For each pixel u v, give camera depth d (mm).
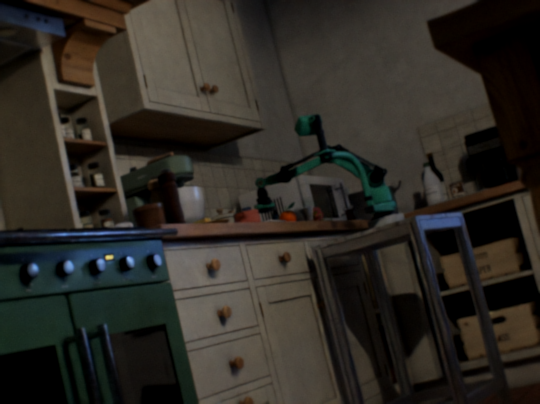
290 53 5001
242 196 4015
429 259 2978
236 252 2847
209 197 3905
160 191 2724
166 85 3258
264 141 4569
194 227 2596
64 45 2723
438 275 4166
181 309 2486
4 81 2769
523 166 1132
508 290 4351
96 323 2092
